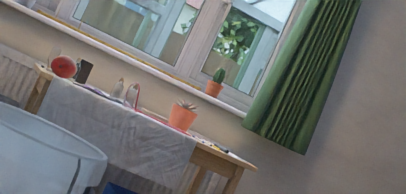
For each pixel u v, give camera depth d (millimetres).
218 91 2948
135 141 2188
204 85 3058
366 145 3308
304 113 3067
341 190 3291
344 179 3287
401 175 3428
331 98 3187
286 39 2963
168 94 2874
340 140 3242
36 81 2422
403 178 3437
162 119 2584
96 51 2729
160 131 2217
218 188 3029
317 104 3027
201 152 2337
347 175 3291
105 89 2767
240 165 2353
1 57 2496
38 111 2052
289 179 3164
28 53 2624
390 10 3248
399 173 3421
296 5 3206
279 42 3202
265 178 3113
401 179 3433
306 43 2966
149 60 2943
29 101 2421
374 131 3315
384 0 3226
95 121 2129
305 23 2939
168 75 2911
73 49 2691
